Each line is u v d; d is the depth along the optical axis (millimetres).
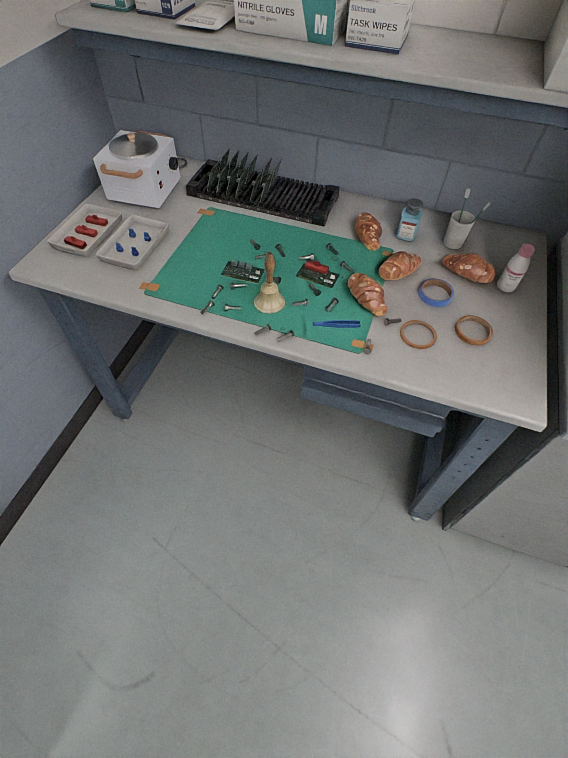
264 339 1074
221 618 1482
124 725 1316
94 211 1352
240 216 1356
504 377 1020
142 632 1455
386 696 1367
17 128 1202
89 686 1369
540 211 1299
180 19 1011
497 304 1157
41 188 1334
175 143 1531
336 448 1854
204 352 2140
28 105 1214
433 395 995
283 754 1284
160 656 1417
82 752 1279
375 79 945
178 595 1521
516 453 1174
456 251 1279
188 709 1340
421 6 1028
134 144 1288
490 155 1226
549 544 1415
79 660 1408
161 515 1679
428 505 1537
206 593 1526
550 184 1233
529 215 1318
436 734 1316
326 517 1685
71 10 1063
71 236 1241
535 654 1438
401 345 1071
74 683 1373
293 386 2033
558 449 1019
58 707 1338
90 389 1872
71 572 1557
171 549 1608
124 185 1324
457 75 883
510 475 1178
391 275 1165
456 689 1380
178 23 998
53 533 1634
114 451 1829
